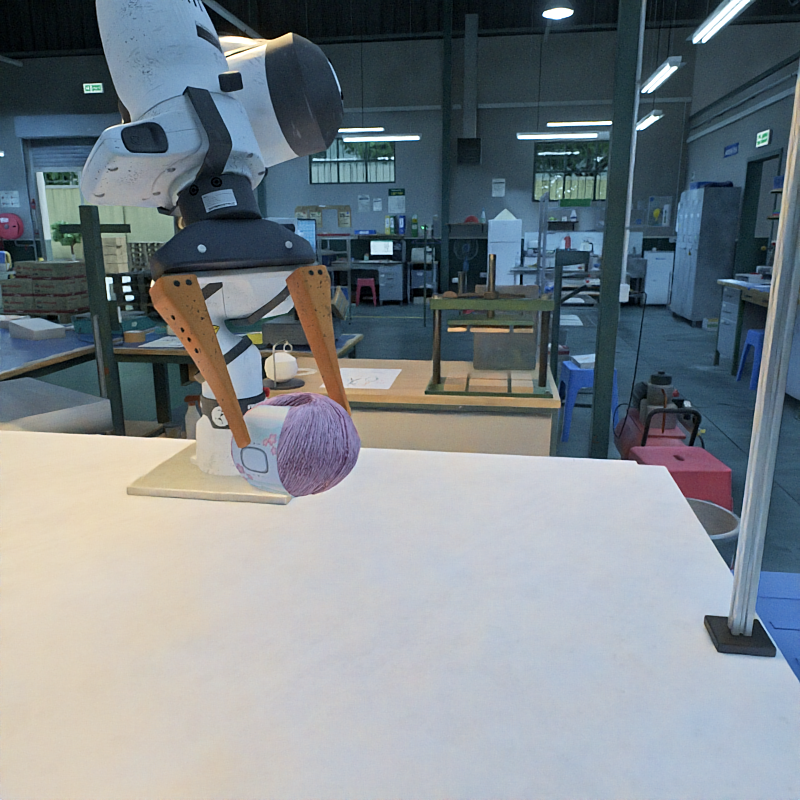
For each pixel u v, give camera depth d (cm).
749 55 1096.3
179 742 62.7
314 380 216.7
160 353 328.7
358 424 202.0
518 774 58.8
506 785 57.6
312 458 45.7
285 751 61.5
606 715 65.8
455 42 1156.7
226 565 95.7
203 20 51.8
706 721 65.0
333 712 66.5
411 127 1200.2
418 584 90.3
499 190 1203.1
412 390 202.5
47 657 75.3
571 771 59.1
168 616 83.2
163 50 49.3
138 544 102.3
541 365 198.8
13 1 1261.5
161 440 153.8
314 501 118.1
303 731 64.0
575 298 618.6
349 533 105.6
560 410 465.6
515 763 60.0
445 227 1223.0
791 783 57.7
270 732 63.9
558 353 571.3
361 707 67.1
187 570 94.4
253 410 48.7
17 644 77.7
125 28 49.7
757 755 60.7
